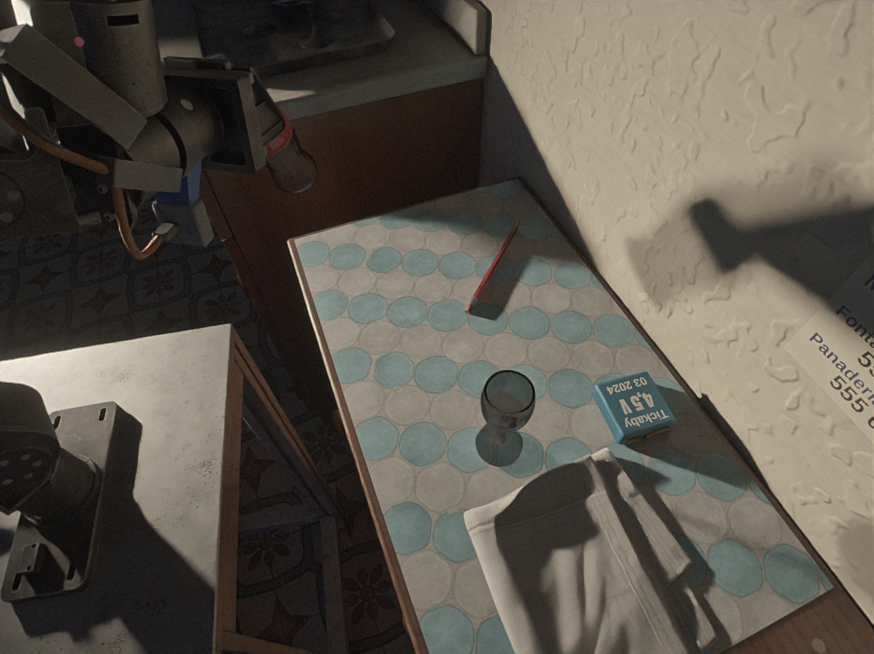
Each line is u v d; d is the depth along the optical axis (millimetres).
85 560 425
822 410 380
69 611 410
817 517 415
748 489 456
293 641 1074
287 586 1140
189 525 452
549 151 645
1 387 380
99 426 502
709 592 407
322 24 781
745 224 395
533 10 575
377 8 770
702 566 419
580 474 461
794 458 420
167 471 483
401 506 455
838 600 400
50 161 260
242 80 354
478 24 679
